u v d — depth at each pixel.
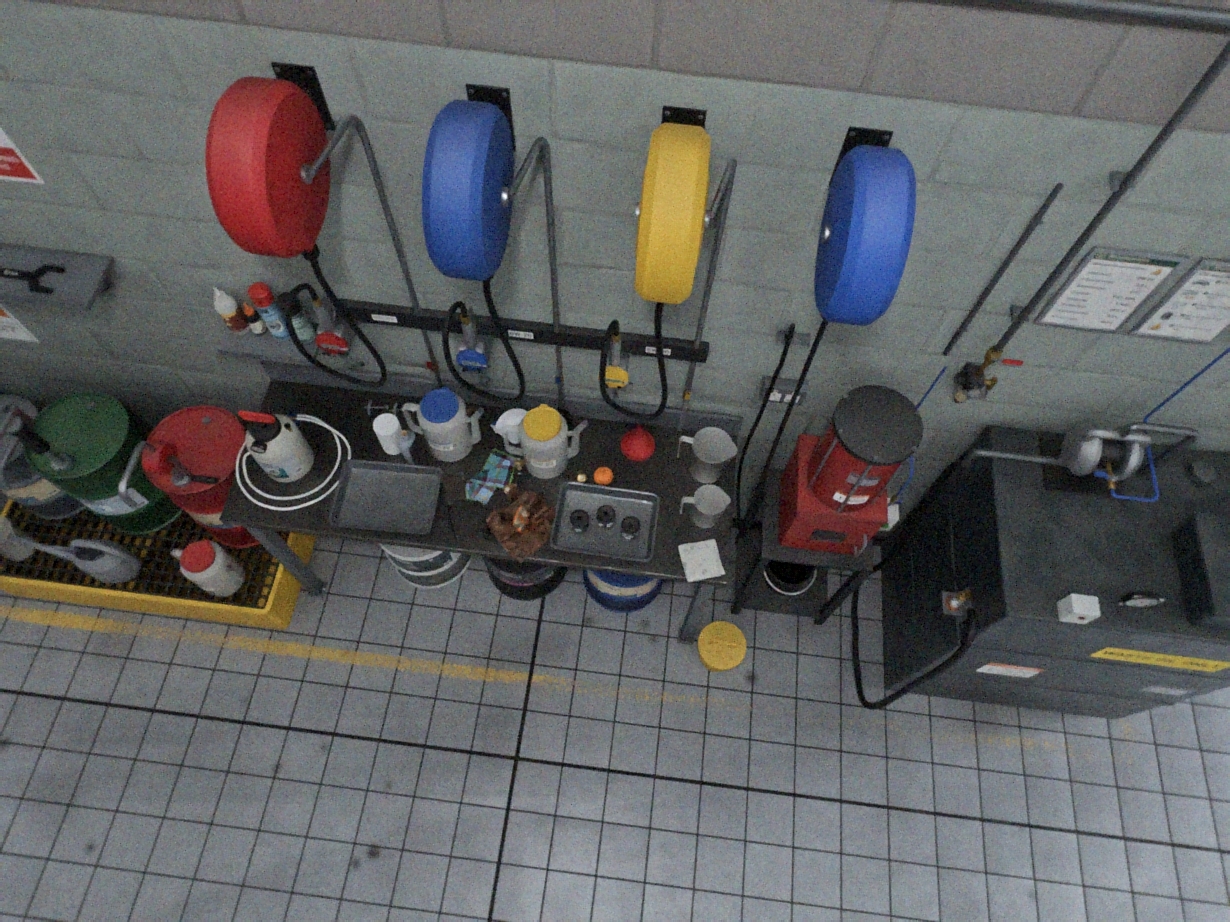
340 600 3.749
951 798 3.452
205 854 3.266
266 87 1.714
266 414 2.690
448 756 3.461
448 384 3.042
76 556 3.328
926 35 1.639
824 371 2.720
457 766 3.445
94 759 3.411
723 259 2.294
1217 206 1.927
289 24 1.791
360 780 3.408
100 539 3.406
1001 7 1.573
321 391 3.149
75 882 3.208
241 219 1.730
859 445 2.465
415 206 2.254
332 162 2.143
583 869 3.286
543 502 2.897
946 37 1.638
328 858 3.274
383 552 3.859
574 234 2.276
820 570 3.774
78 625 3.658
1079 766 3.528
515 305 2.603
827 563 3.094
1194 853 3.387
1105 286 2.199
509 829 3.343
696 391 2.924
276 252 1.830
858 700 3.622
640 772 3.458
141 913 3.168
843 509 2.786
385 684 3.586
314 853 3.281
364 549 3.863
